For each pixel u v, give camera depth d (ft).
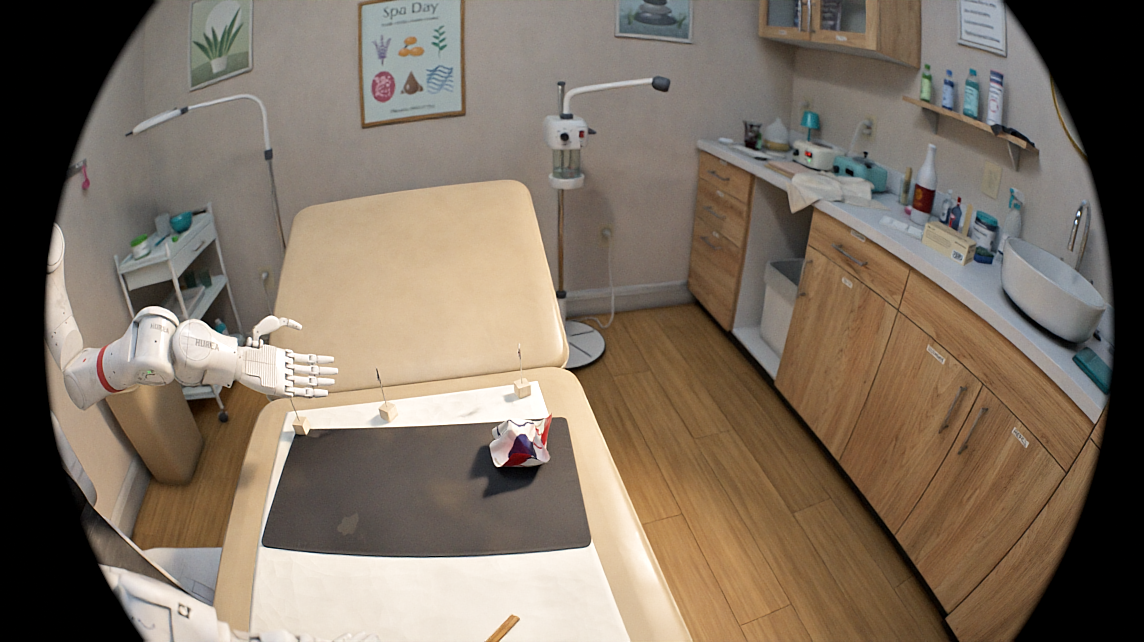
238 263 6.331
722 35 6.473
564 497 2.399
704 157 7.291
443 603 1.838
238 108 5.167
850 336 4.699
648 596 1.913
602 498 2.412
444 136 6.391
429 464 2.551
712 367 7.190
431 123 6.242
